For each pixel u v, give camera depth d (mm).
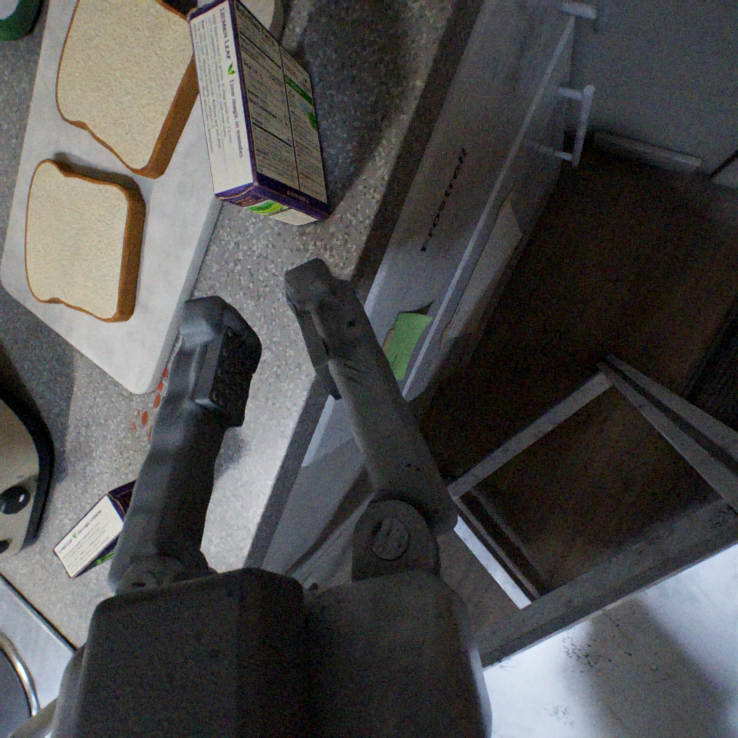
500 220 601
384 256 312
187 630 66
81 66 297
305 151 242
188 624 66
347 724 72
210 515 340
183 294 310
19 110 363
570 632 279
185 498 125
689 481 986
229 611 66
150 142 283
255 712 59
